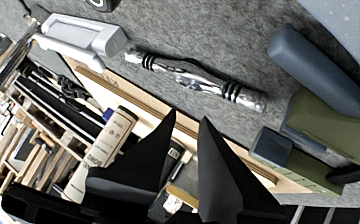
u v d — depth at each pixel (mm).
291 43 93
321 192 224
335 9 58
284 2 98
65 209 93
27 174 3006
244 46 144
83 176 391
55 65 543
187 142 404
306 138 140
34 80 2374
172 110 152
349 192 241
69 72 514
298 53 93
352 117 102
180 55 199
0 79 256
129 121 432
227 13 127
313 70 95
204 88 187
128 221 94
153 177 91
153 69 211
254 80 171
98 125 1949
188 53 189
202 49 173
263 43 132
